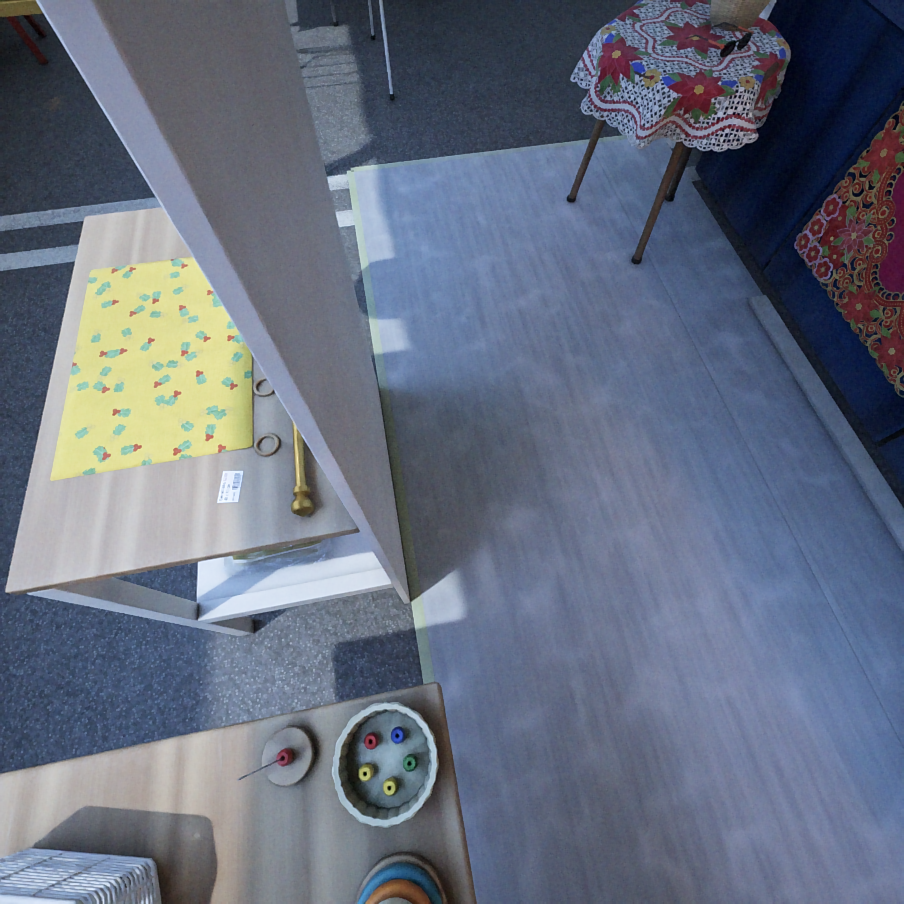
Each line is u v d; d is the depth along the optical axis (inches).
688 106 55.01
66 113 94.39
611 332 70.07
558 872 43.00
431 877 19.65
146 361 31.25
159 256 35.49
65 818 20.96
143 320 32.77
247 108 13.42
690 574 54.65
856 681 49.79
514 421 63.49
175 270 34.81
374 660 50.81
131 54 6.63
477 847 43.79
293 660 50.82
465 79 99.61
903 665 50.46
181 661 50.78
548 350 68.63
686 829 44.36
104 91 6.73
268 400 29.96
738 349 68.69
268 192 14.32
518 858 43.44
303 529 26.30
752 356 68.14
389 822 19.86
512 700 49.04
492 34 107.61
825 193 61.98
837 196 60.33
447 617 52.61
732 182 77.35
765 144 69.81
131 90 6.77
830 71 58.65
